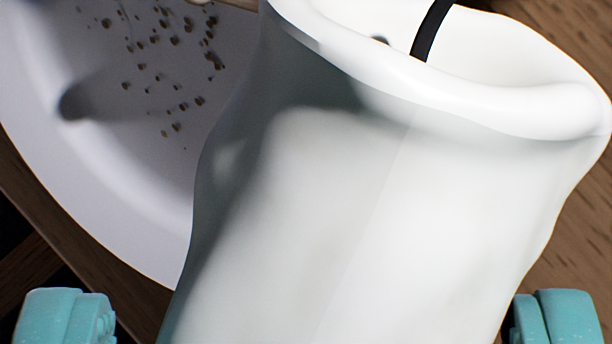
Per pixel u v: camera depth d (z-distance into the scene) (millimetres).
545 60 195
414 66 169
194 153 523
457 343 187
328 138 175
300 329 181
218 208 191
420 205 174
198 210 197
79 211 561
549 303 196
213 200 193
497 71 196
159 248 545
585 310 195
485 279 183
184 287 194
